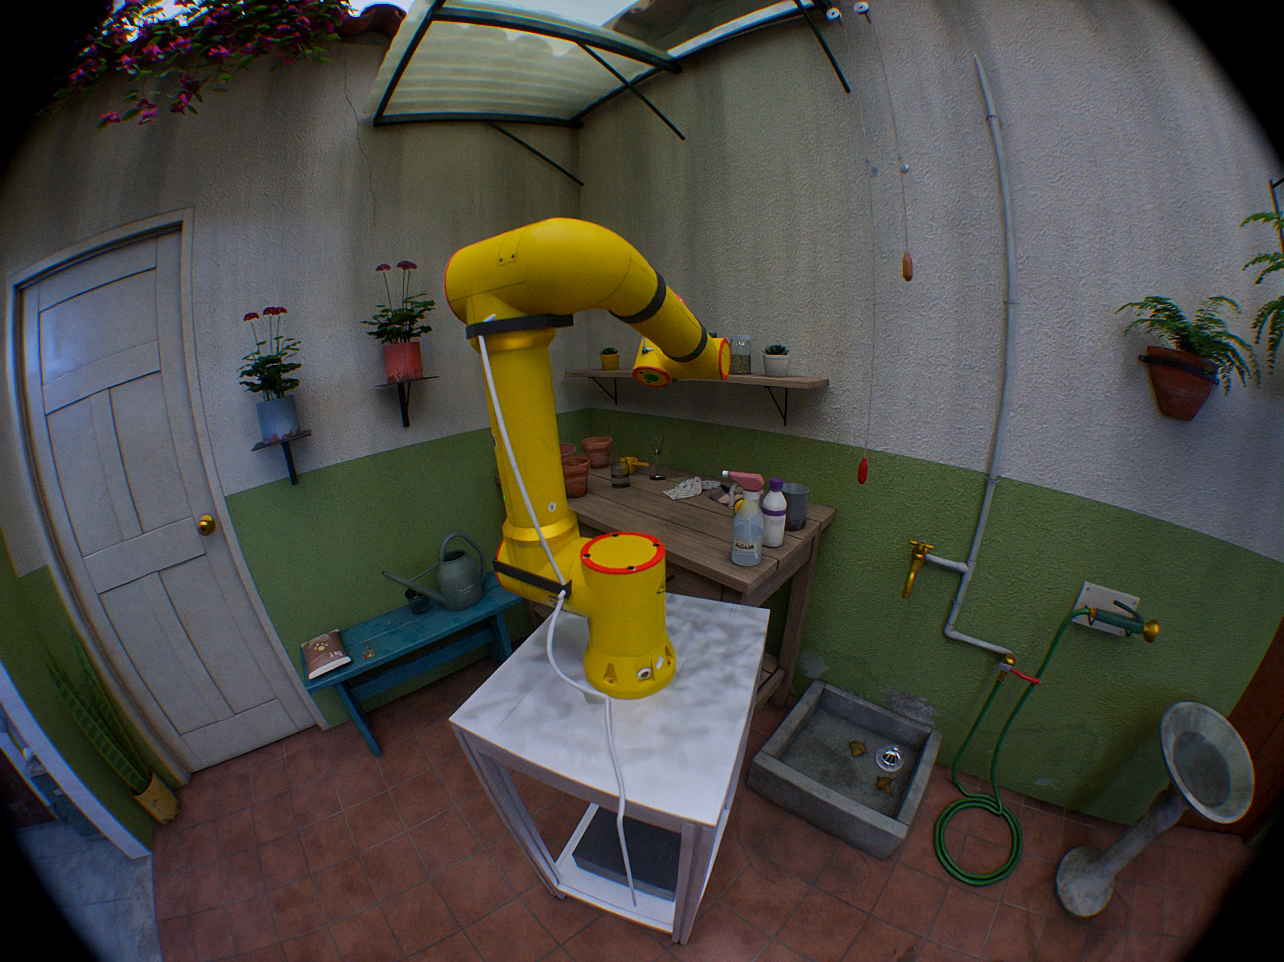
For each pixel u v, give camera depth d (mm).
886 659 1171
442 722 1402
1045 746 750
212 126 493
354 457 1237
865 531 1147
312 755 1113
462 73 848
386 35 750
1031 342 673
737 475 866
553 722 513
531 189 1439
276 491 1048
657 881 688
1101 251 454
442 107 1021
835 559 1245
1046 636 760
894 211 813
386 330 1111
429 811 1015
